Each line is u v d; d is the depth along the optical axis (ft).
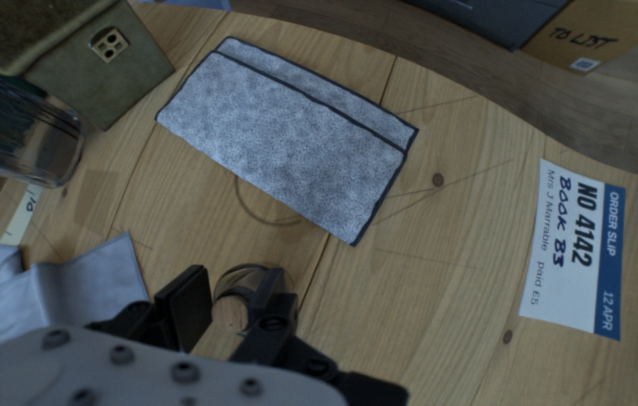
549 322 0.634
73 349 0.176
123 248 0.707
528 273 0.657
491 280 0.666
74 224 0.729
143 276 0.698
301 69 0.764
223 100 0.741
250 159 0.710
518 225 0.686
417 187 0.714
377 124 0.730
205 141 0.721
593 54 3.109
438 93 0.758
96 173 0.753
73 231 0.725
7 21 0.401
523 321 0.640
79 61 0.515
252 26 0.817
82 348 0.179
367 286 0.679
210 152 0.722
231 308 0.360
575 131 3.265
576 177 0.697
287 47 0.797
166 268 0.701
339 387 0.222
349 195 0.687
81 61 0.519
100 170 0.754
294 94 0.733
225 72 0.757
